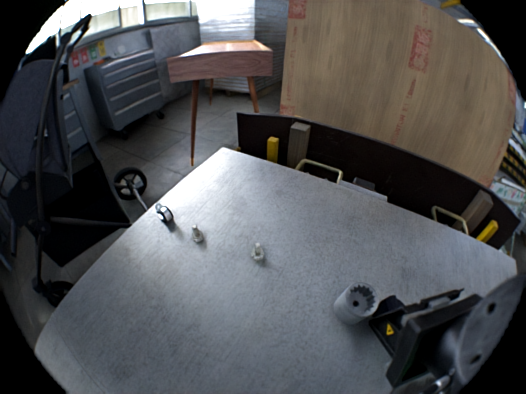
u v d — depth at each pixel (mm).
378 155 497
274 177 437
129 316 224
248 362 198
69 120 1177
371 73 536
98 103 1569
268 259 301
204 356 200
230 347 210
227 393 169
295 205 380
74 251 670
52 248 574
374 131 638
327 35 527
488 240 393
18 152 319
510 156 706
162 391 160
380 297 251
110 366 167
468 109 418
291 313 243
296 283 273
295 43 588
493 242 376
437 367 85
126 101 1662
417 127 552
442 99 457
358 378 175
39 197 417
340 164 574
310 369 190
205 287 266
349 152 537
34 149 574
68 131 1204
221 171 450
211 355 201
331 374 184
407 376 111
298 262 297
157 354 194
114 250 297
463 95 406
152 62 1716
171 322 227
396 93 531
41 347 128
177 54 2290
